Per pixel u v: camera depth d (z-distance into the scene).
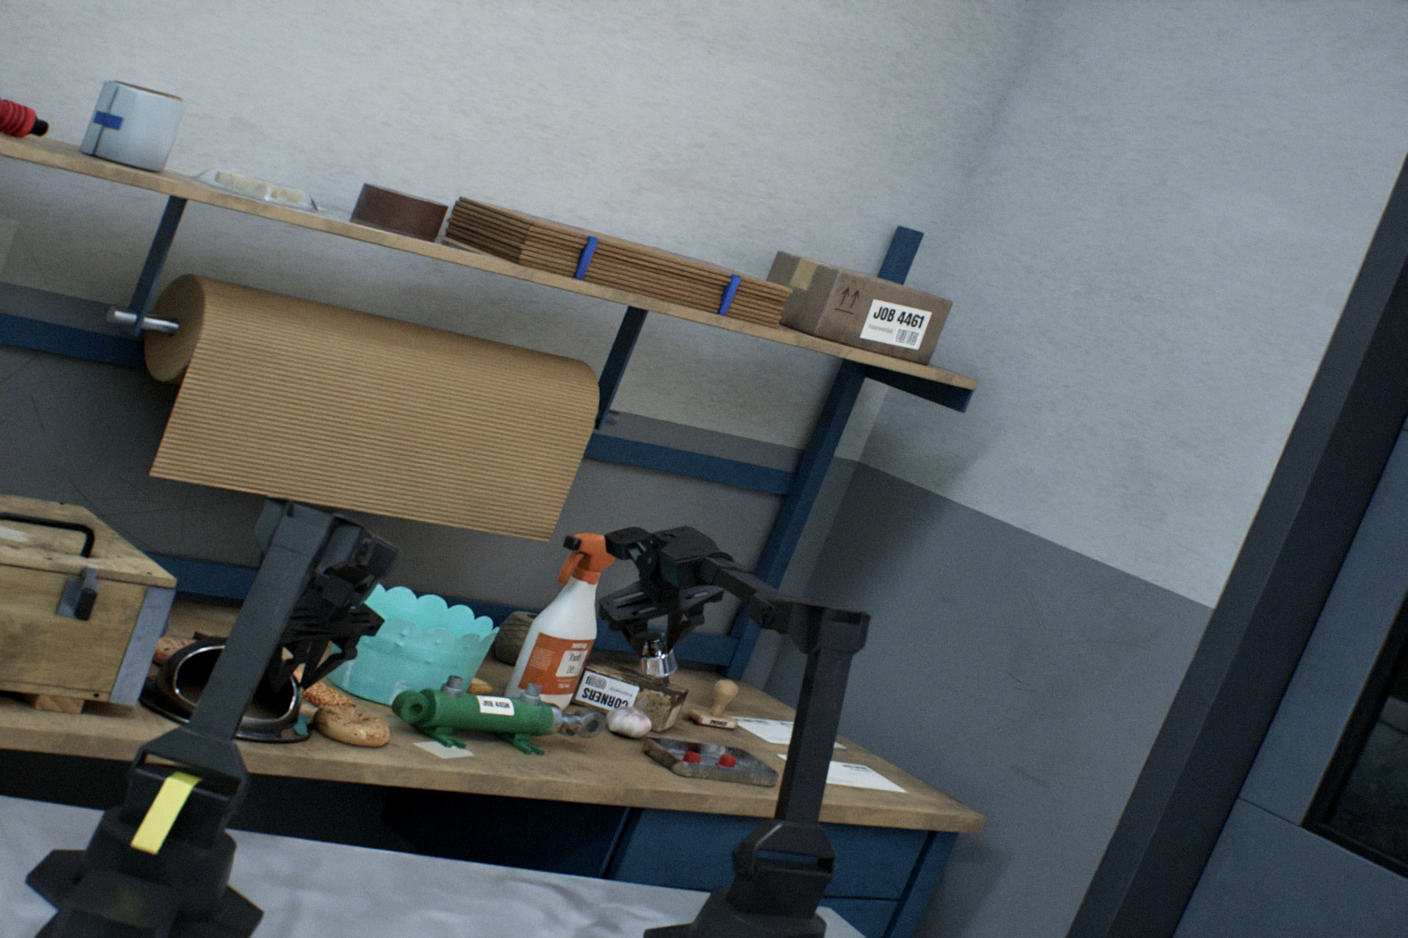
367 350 2.797
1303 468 2.950
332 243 2.978
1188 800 3.025
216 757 2.065
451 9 2.955
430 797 3.151
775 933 2.315
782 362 3.447
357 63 2.910
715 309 3.010
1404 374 2.973
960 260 3.514
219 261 2.900
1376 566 2.985
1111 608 3.143
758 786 2.927
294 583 2.116
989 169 3.507
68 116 2.726
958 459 3.428
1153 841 3.015
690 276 2.972
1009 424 3.364
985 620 3.317
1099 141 3.343
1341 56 3.034
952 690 3.337
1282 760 3.032
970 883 3.229
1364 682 2.962
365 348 2.796
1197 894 3.088
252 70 2.835
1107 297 3.269
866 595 3.516
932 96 3.431
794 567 3.596
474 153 3.046
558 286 2.852
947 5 3.388
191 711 2.480
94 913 1.892
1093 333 3.275
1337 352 2.946
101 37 2.714
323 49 2.878
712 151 3.251
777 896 2.353
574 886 2.508
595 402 3.004
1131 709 3.079
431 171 3.021
